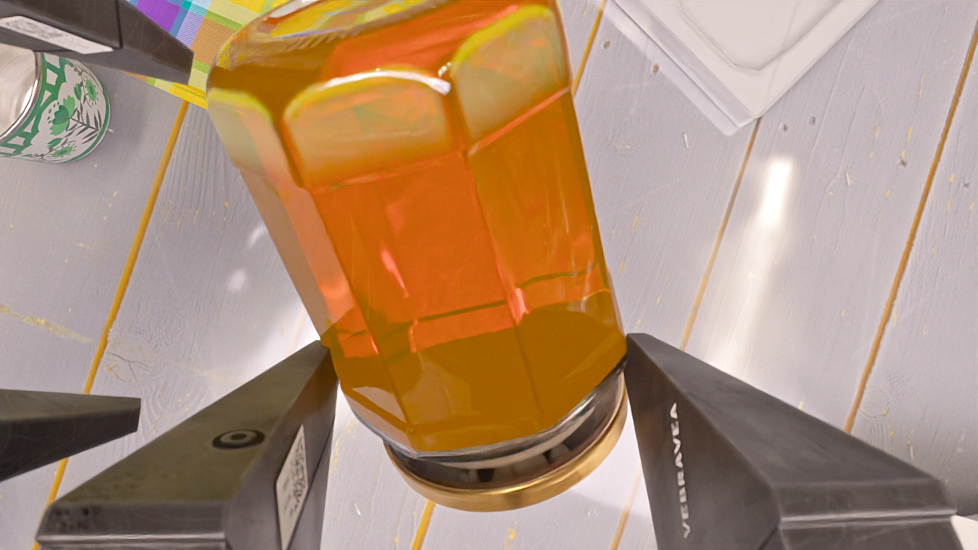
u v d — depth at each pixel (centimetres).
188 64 15.2
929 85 44.1
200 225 44.1
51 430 13.4
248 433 12.3
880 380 43.9
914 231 44.0
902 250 44.0
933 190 44.0
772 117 44.1
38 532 9.7
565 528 43.8
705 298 44.0
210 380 43.9
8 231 44.1
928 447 43.8
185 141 44.1
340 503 43.8
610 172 44.1
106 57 14.7
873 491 10.2
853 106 44.1
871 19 44.2
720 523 12.3
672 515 15.1
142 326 44.0
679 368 15.9
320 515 16.3
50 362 44.0
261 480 11.5
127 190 44.1
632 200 44.0
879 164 44.0
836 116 44.1
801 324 43.9
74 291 44.0
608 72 44.1
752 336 43.9
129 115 44.2
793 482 10.3
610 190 44.1
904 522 10.1
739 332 43.9
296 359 16.9
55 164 44.1
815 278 44.0
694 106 44.1
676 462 14.8
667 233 44.0
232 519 10.0
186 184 44.1
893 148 44.1
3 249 44.1
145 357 44.0
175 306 44.0
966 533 31.4
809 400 43.9
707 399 13.9
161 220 44.1
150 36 14.3
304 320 44.0
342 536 43.8
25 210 44.1
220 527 9.8
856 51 44.1
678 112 44.1
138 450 11.7
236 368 44.0
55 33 13.3
